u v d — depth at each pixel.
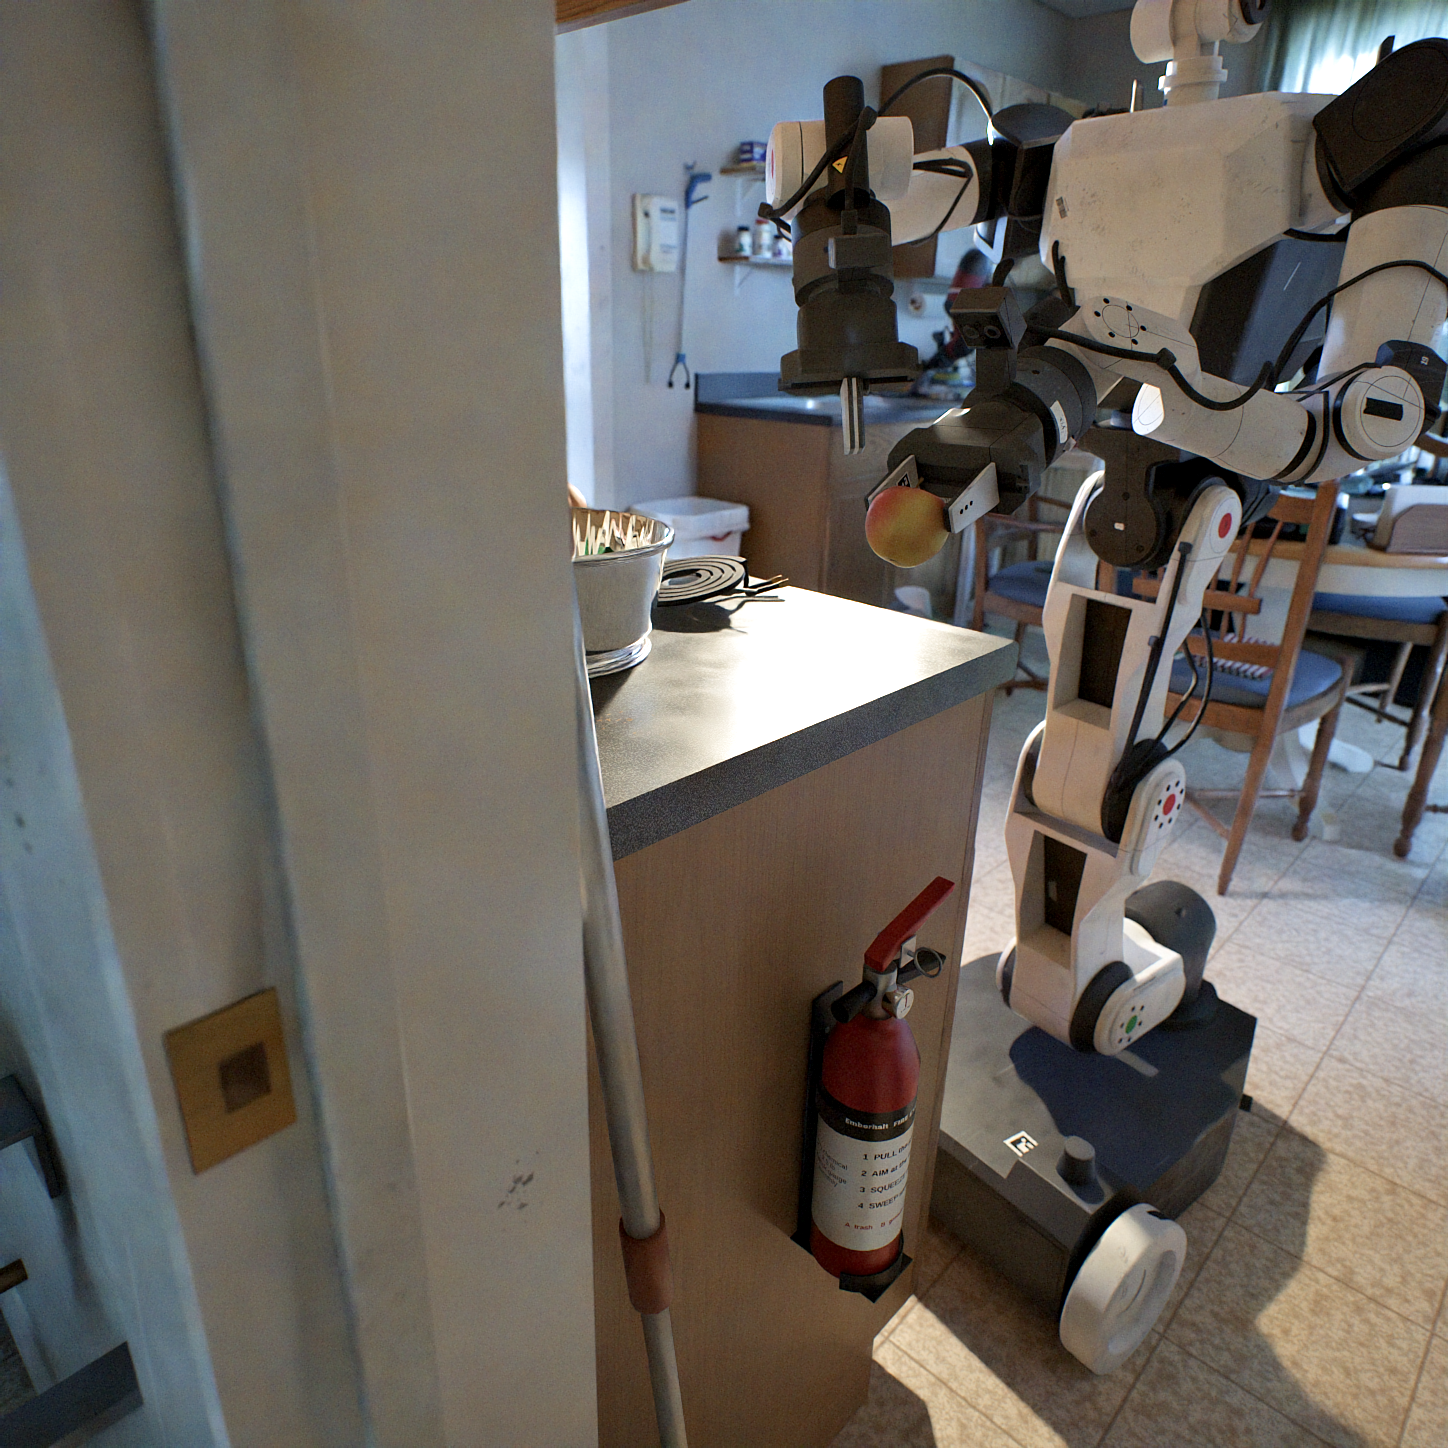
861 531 3.568
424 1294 0.406
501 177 0.314
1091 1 4.513
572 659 0.388
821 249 0.856
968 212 1.189
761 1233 0.887
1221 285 1.011
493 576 0.351
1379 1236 1.427
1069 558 1.271
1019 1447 1.146
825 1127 0.842
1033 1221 1.222
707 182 3.435
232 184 0.250
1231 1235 1.423
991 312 0.730
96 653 0.266
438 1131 0.402
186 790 0.293
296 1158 0.356
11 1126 0.590
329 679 0.305
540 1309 0.482
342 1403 0.404
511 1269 0.459
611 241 3.214
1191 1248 1.401
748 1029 0.781
